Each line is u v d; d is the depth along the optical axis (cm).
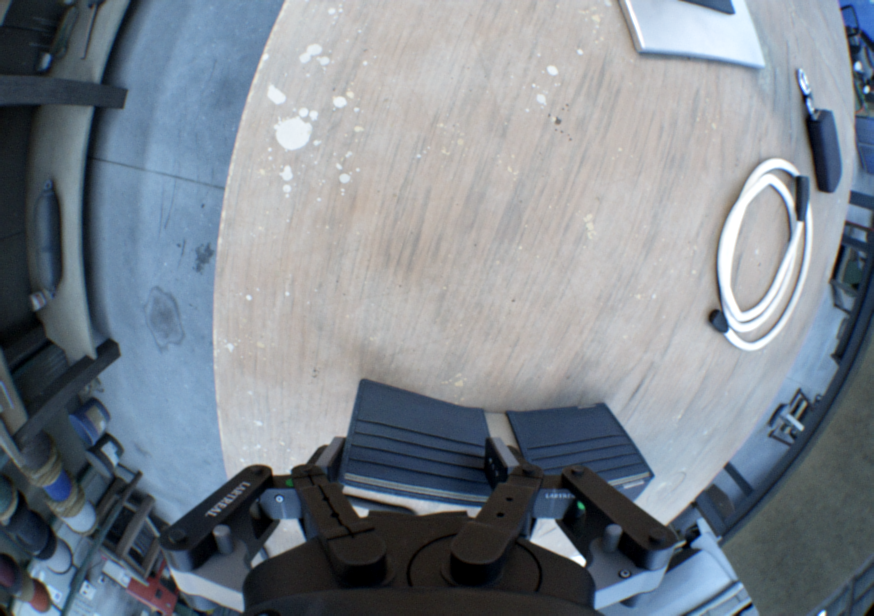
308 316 16.5
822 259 18.7
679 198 15.5
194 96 79.8
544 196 15.1
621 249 16.4
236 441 19.7
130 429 132.3
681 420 23.0
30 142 51.0
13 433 33.2
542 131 14.0
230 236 14.6
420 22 11.7
